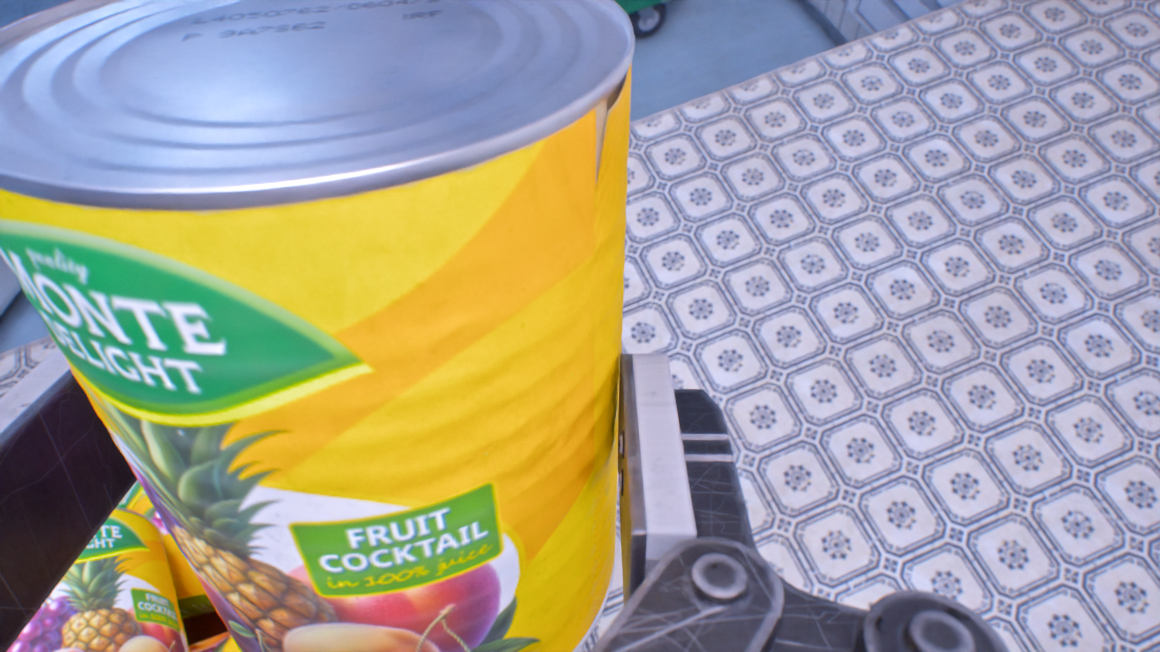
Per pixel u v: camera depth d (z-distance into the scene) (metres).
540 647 0.121
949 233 0.495
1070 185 0.506
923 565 0.398
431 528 0.090
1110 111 0.533
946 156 0.525
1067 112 0.536
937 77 0.561
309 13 0.095
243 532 0.088
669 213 0.520
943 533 0.405
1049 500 0.409
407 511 0.087
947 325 0.464
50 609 0.270
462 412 0.081
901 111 0.548
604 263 0.089
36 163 0.064
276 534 0.087
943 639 0.063
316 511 0.084
